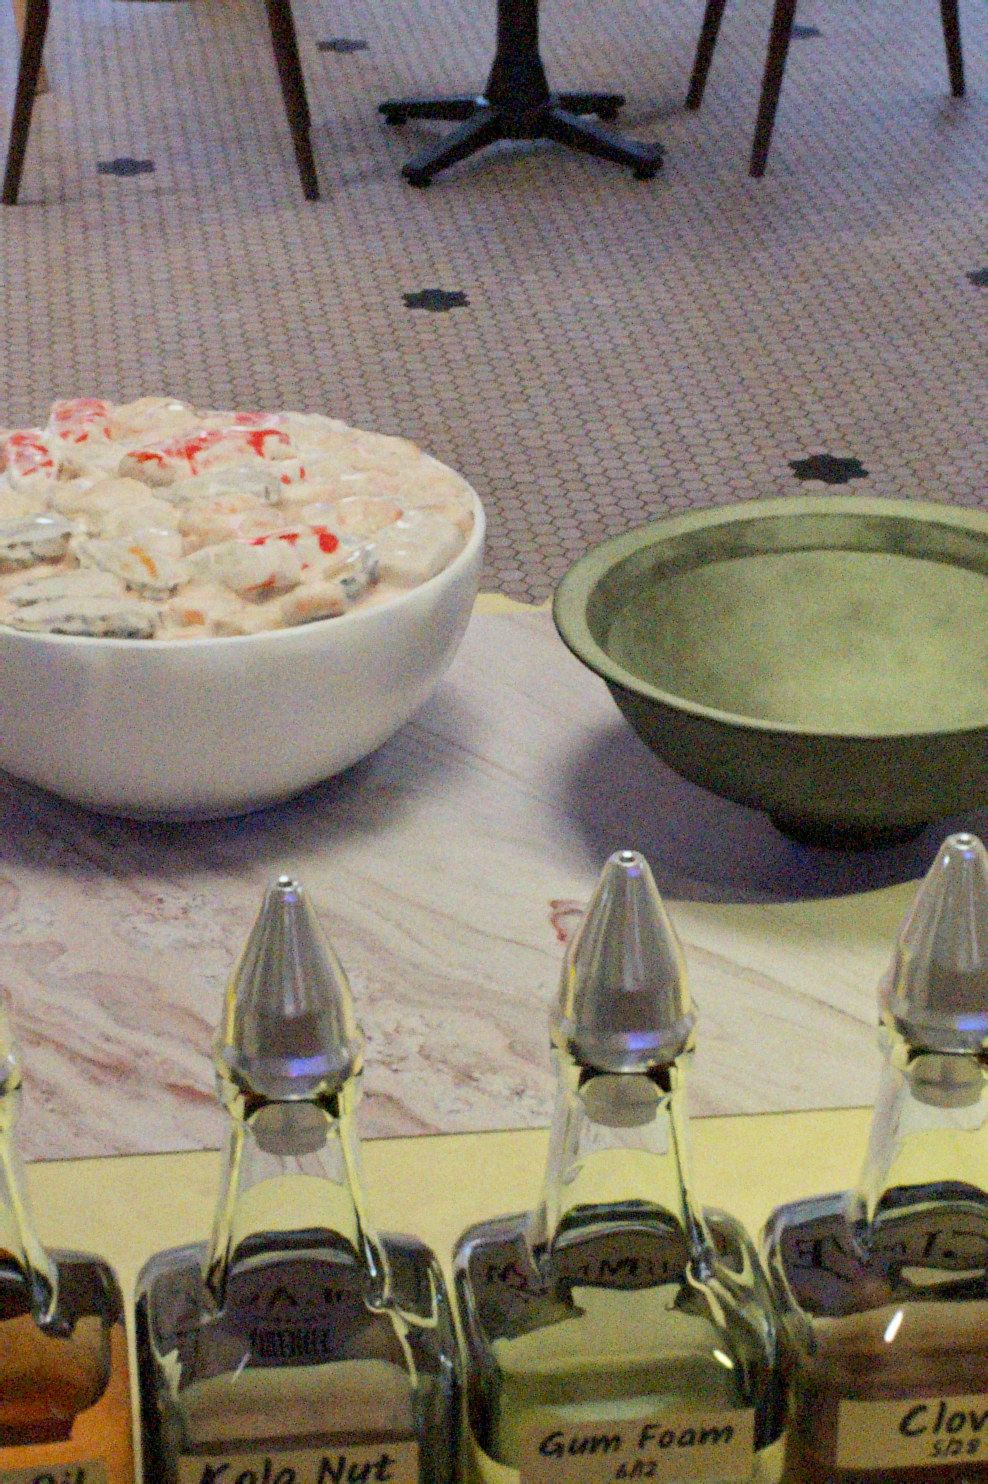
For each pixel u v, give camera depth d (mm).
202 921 904
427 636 925
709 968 883
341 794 970
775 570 995
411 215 4638
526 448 3864
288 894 613
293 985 614
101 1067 838
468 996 870
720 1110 822
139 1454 705
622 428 3922
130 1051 845
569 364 4113
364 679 913
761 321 4254
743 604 991
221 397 4008
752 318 4264
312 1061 618
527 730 1008
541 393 4023
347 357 4132
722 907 912
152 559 915
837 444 3879
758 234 4568
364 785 975
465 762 989
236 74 5275
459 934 898
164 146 4927
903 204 4690
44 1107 822
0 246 4512
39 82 5162
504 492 3746
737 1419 643
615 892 623
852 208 4673
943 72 5299
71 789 930
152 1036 851
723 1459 647
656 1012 626
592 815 959
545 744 999
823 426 3929
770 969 882
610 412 3968
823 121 5053
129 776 914
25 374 4075
